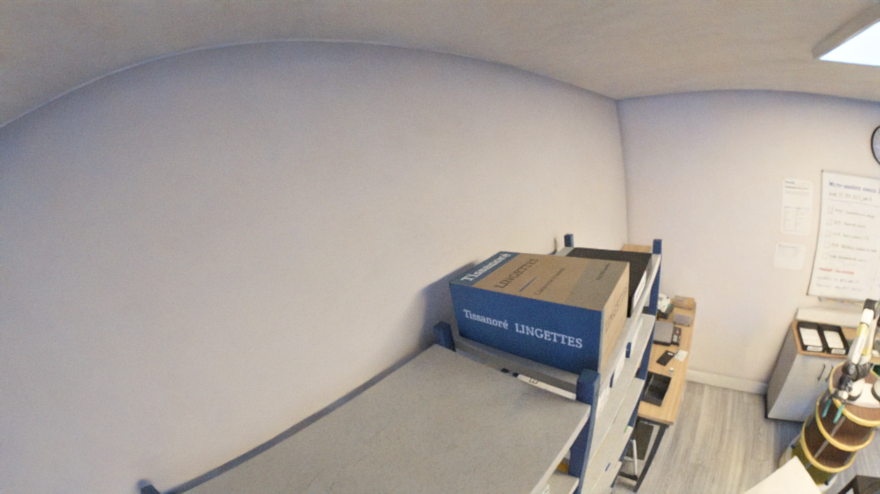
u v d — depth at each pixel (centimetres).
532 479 34.1
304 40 48.1
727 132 146.2
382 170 65.5
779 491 42.6
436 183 77.1
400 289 71.9
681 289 210.3
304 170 53.0
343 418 52.5
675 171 187.2
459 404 52.2
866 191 57.6
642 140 198.2
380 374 69.3
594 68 107.4
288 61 47.0
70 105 17.8
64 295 21.3
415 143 71.1
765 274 149.8
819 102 75.1
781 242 134.1
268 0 31.0
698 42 63.5
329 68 53.2
